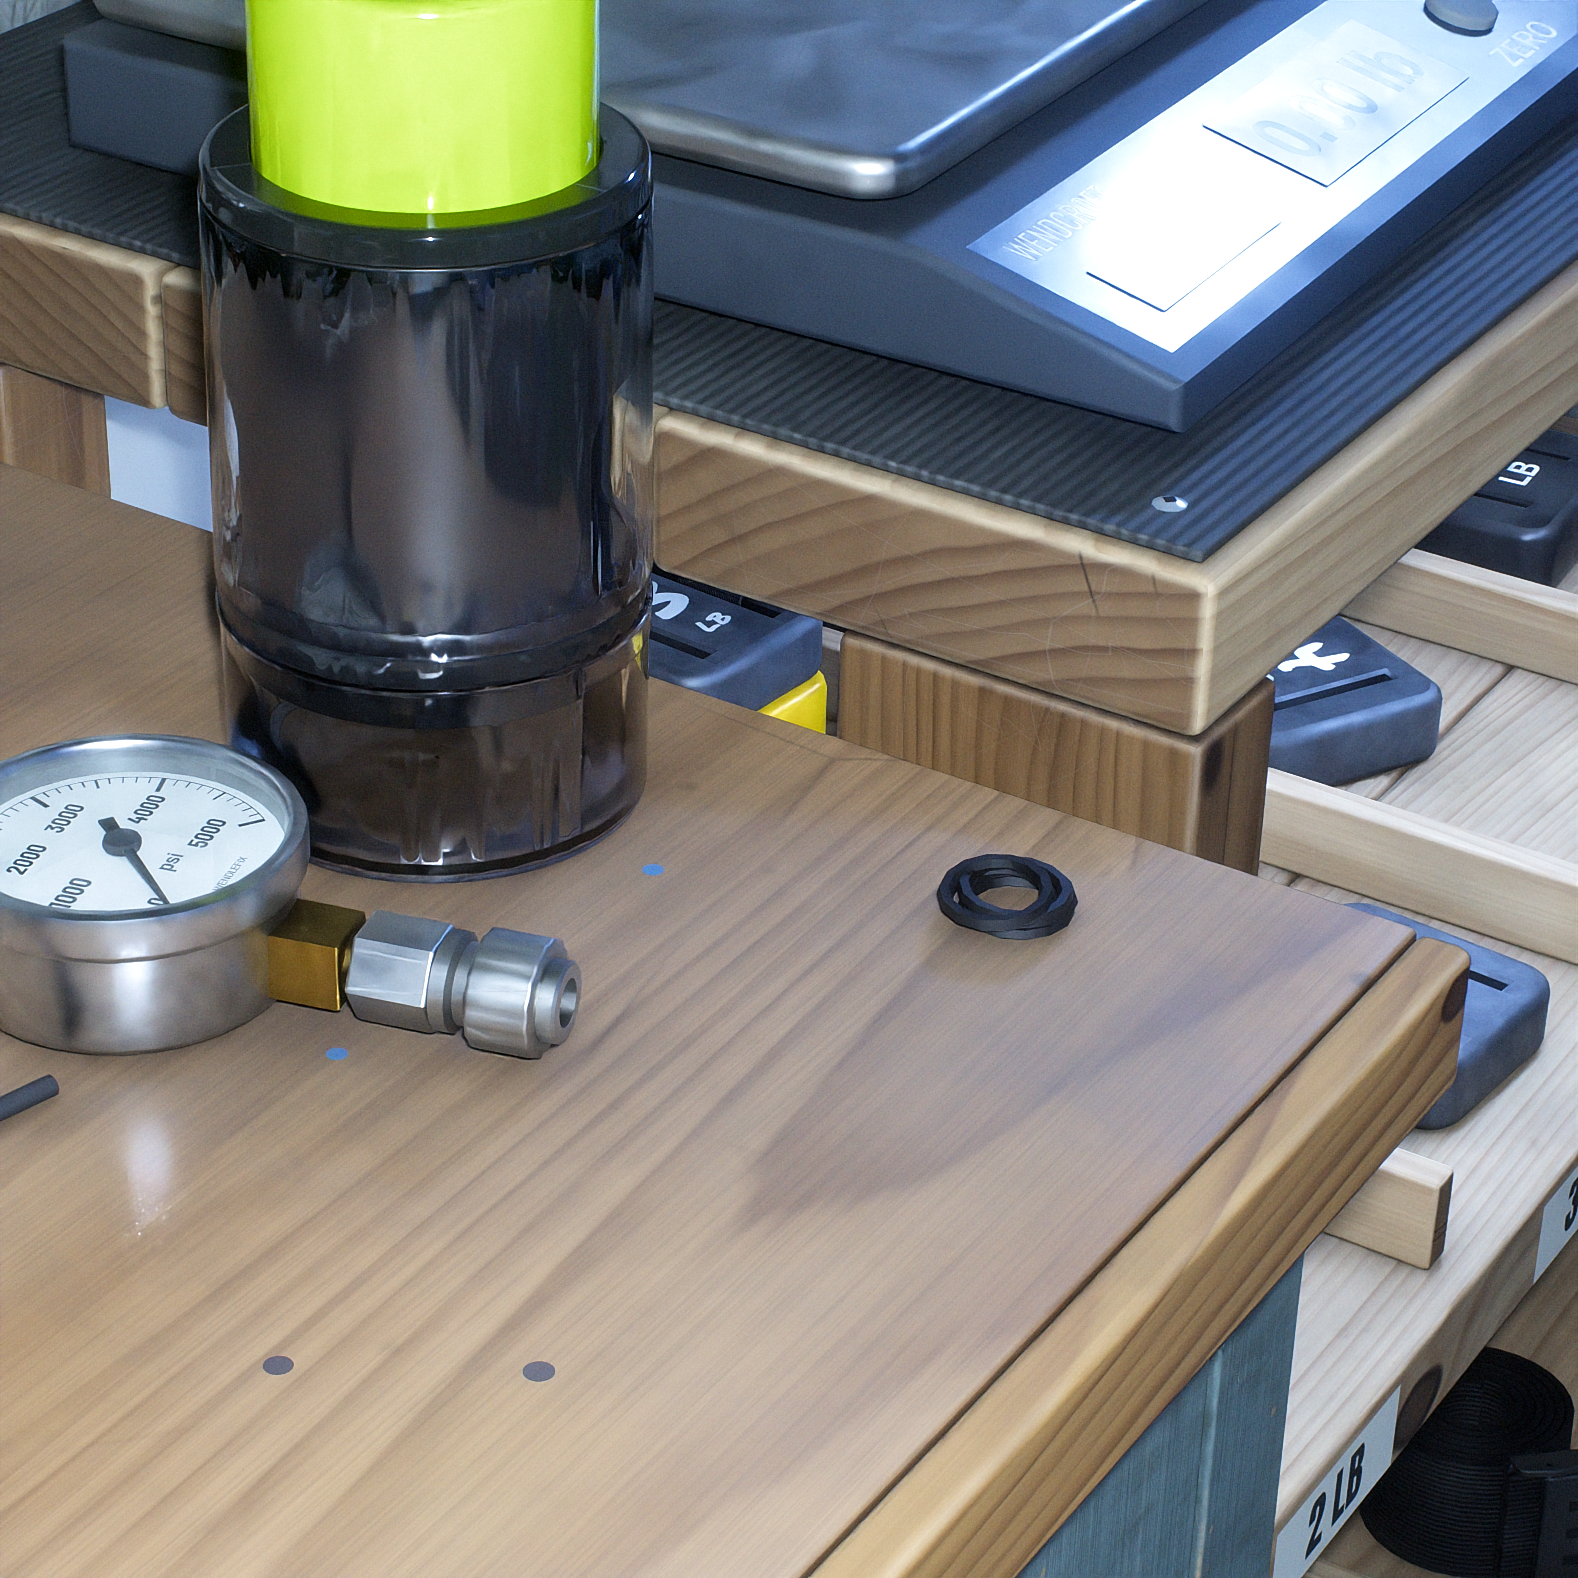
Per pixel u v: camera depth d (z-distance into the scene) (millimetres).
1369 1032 748
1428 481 914
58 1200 693
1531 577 1479
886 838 804
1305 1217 733
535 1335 664
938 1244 688
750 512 880
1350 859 1303
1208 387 868
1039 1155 711
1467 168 977
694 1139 713
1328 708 1361
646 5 955
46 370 981
